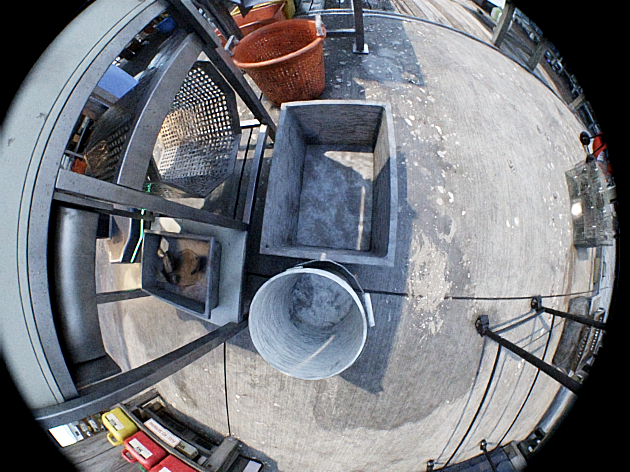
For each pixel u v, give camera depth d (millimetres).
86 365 173
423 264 718
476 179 664
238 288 694
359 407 720
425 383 655
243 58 674
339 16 895
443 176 711
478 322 598
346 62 852
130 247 853
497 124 612
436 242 709
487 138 640
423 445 576
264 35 634
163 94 259
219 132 645
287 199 716
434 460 510
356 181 801
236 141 636
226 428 883
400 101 771
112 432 396
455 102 689
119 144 307
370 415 700
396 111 775
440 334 669
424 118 738
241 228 669
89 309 221
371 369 731
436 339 671
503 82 553
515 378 463
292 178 743
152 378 264
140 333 1101
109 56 103
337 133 745
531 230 548
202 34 256
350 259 533
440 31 678
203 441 873
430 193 725
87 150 354
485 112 634
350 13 876
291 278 673
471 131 668
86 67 73
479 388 552
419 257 723
